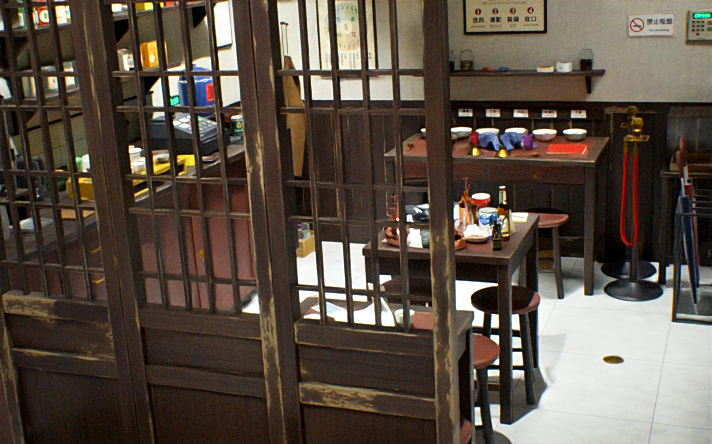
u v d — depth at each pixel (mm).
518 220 4244
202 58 5970
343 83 6199
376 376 2639
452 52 5887
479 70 5825
